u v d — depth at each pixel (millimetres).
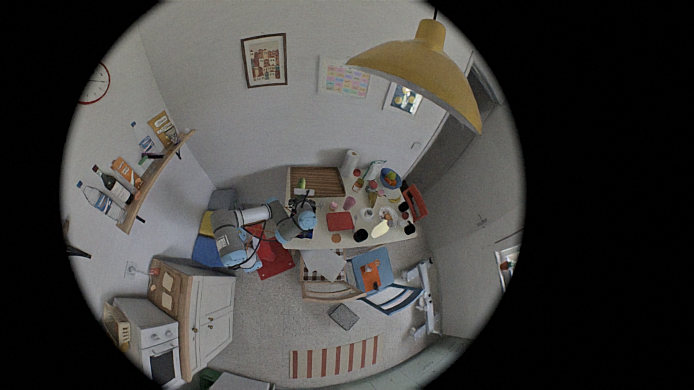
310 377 419
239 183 1354
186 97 527
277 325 868
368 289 737
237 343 680
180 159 818
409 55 55
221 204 1230
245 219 392
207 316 513
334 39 316
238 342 691
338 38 307
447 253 844
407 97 475
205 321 472
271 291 1100
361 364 447
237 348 637
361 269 844
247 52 379
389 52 72
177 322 274
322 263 898
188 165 933
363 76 460
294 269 1248
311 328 843
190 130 718
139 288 283
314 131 826
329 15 201
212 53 340
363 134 801
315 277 837
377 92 523
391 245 1325
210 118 705
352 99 600
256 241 660
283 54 406
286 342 741
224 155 1011
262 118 748
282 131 835
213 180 1312
